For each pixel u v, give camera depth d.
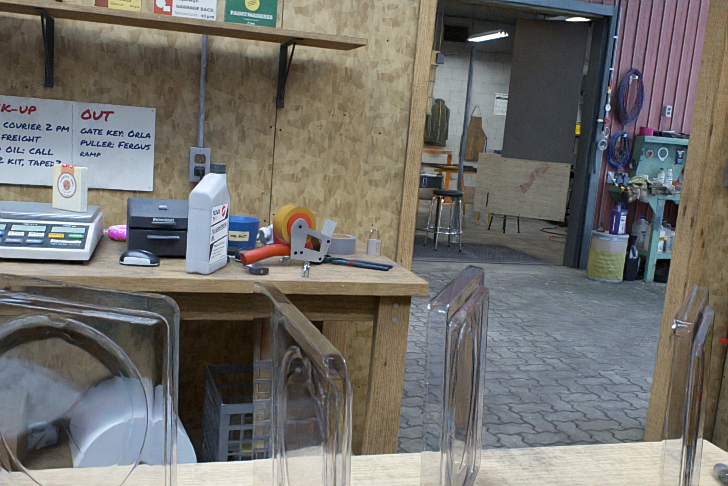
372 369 1.981
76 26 2.241
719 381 3.154
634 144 7.548
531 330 5.028
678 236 3.060
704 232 2.985
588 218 7.514
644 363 4.487
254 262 1.946
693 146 2.995
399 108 2.561
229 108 2.405
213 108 2.392
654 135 7.492
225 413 2.016
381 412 2.003
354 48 2.326
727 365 3.127
